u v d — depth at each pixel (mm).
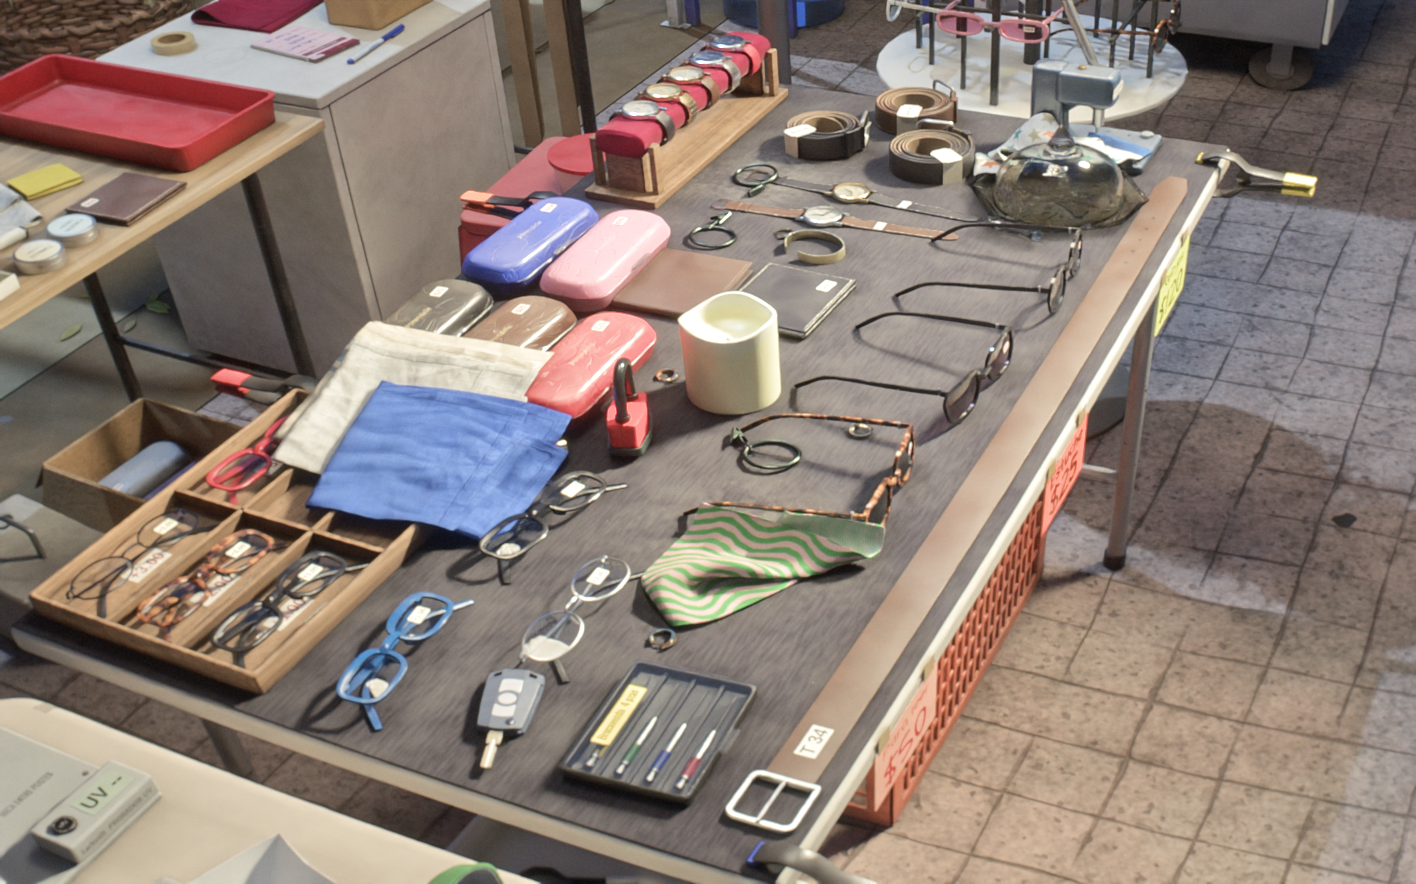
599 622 1199
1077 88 1813
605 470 1370
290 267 2460
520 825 1043
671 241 1720
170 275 2598
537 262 1632
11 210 1916
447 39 2476
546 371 1439
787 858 969
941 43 2293
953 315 1571
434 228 2550
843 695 1117
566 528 1301
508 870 1671
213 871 938
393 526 1302
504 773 1060
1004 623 2024
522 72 2850
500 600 1224
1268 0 3325
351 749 1082
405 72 2400
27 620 1204
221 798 1038
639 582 1239
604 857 1686
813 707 1107
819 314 1562
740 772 1056
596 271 1592
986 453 1368
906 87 1972
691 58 1905
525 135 2933
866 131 1889
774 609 1206
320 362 2565
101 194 1941
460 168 2580
